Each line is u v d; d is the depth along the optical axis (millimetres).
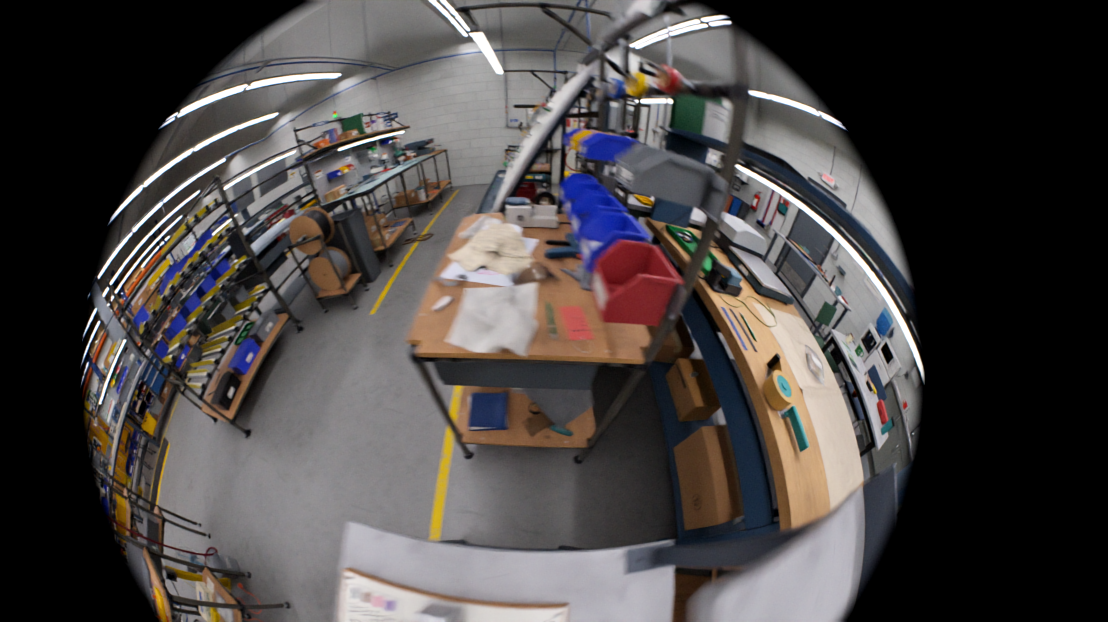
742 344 564
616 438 1301
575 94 595
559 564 331
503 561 340
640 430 1314
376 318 1977
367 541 354
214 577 419
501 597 304
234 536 884
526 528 1074
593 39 1411
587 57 311
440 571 331
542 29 1391
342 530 1051
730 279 663
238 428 1268
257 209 3925
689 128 571
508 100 2795
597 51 249
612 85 317
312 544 980
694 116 505
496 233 767
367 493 1180
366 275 2239
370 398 1528
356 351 1775
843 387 1188
